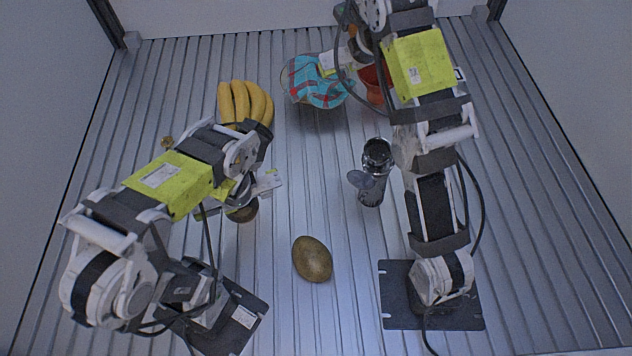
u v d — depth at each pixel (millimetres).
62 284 371
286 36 1137
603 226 755
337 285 708
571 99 859
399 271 709
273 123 958
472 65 1034
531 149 868
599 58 770
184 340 635
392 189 822
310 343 653
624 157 728
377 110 514
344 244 754
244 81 948
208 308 565
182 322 672
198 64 1079
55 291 722
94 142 929
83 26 975
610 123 755
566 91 873
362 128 938
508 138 888
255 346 665
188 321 618
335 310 694
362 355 650
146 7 1066
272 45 1134
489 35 1104
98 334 675
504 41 1086
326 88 868
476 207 789
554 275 703
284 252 749
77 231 356
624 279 694
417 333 656
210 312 583
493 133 898
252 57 1088
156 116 971
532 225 762
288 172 871
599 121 782
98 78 1028
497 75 1009
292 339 658
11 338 672
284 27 1152
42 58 810
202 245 773
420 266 575
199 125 507
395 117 492
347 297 695
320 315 679
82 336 674
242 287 713
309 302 692
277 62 1071
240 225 799
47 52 828
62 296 373
